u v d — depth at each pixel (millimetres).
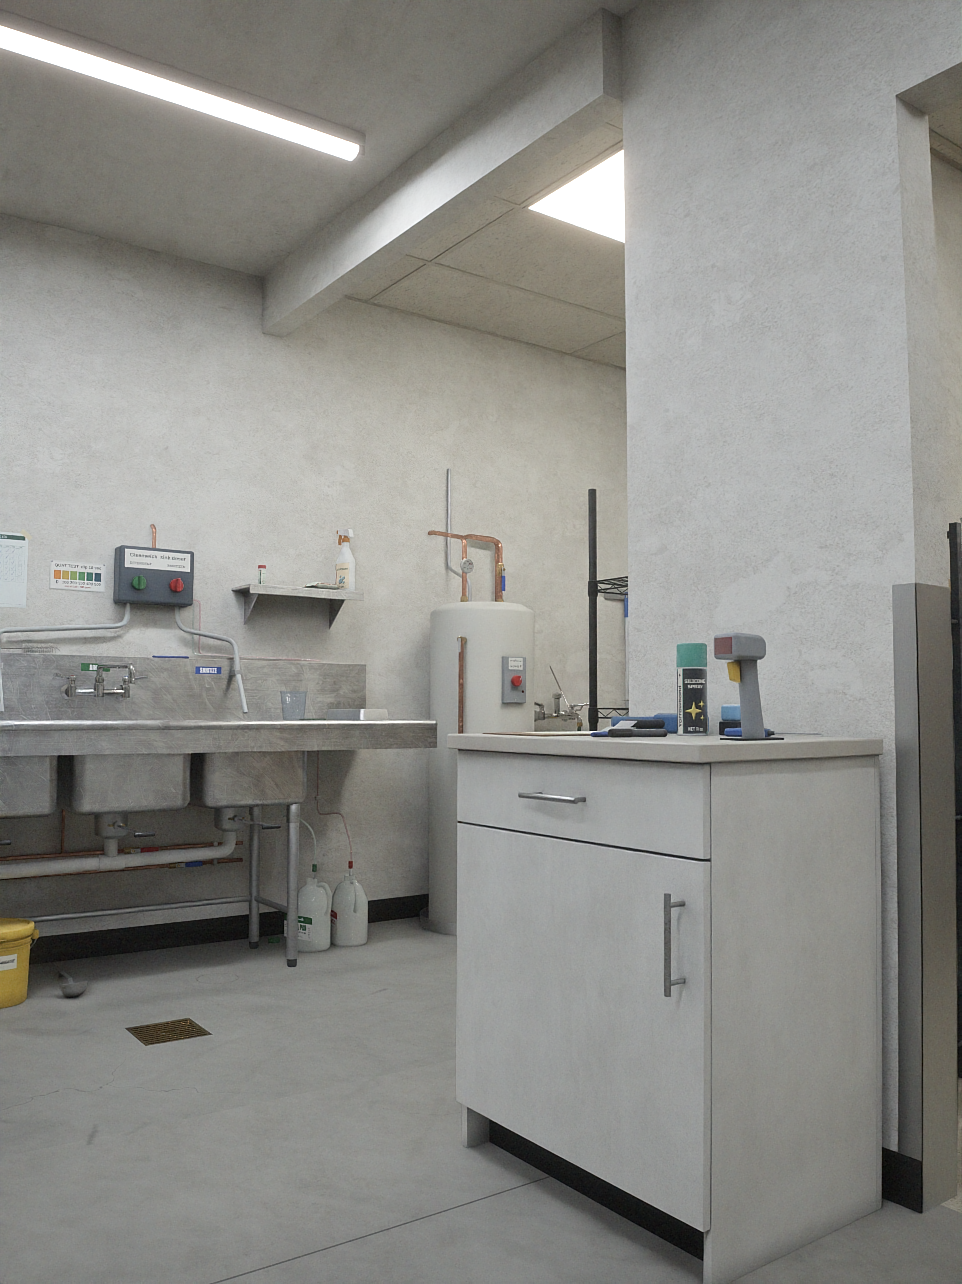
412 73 3015
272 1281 1686
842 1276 1696
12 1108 2409
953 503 3354
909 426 2014
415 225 3462
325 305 4163
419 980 3639
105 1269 1710
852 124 2142
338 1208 1948
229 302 4386
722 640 1869
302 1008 3283
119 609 4053
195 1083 2604
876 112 2095
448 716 4497
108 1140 2242
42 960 3809
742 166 2387
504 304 4802
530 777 2077
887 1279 1683
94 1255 1754
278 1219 1901
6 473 3832
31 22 2736
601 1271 1725
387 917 4670
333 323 4674
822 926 1867
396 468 4829
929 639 2007
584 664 5434
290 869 3829
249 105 3105
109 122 3258
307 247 4129
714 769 1721
